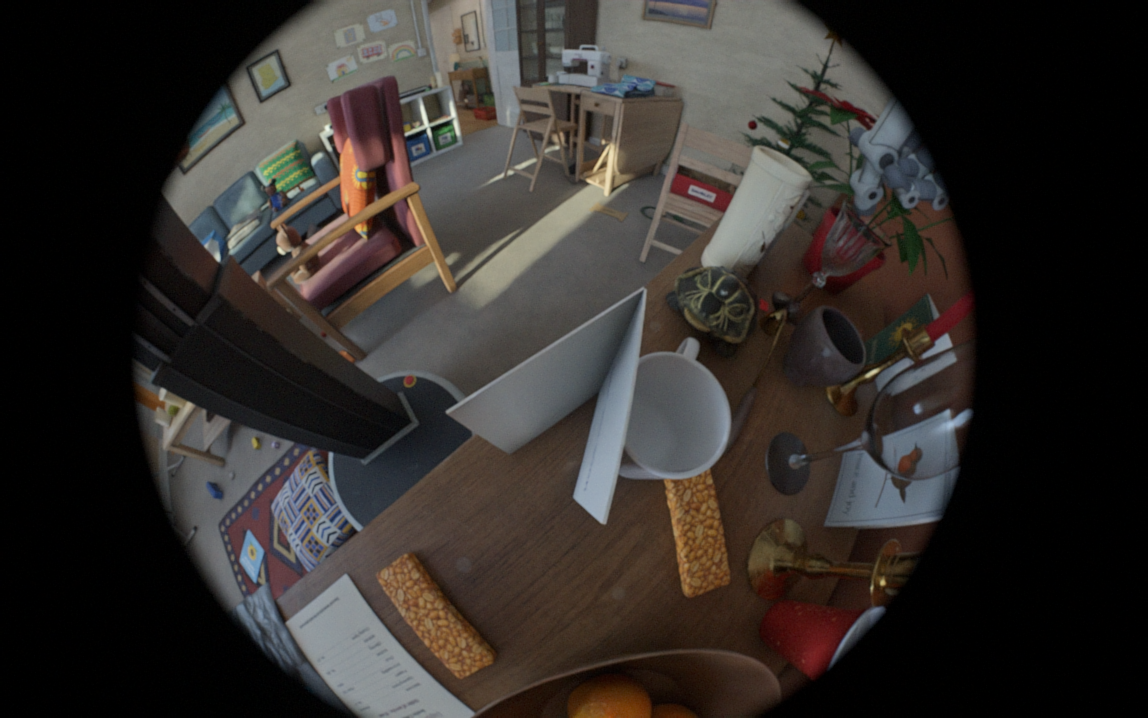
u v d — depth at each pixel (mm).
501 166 2159
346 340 1012
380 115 579
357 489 637
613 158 1572
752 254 269
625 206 1779
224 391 240
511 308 1298
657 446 217
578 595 161
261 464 838
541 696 96
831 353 178
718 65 1088
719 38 912
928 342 109
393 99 561
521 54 1718
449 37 2712
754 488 196
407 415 731
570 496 204
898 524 96
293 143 1300
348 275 886
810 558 118
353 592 144
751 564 157
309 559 589
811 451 207
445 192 1937
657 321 291
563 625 147
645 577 166
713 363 264
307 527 643
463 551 178
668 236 1608
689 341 185
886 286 349
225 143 851
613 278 1400
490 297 1335
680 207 1040
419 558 172
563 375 143
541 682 78
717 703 71
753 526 178
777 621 111
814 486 188
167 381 139
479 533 187
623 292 1350
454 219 1711
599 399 228
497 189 1915
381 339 1215
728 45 916
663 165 2065
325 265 883
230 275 212
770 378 253
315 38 810
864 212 134
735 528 180
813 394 240
